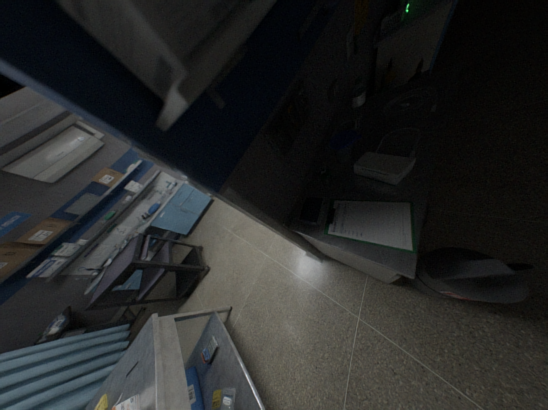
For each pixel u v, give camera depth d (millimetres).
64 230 2282
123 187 2773
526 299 843
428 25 1191
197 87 198
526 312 828
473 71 1637
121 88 287
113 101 283
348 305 1155
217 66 213
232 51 226
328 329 1151
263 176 611
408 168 588
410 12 1276
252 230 2236
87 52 261
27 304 2401
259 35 484
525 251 912
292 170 774
